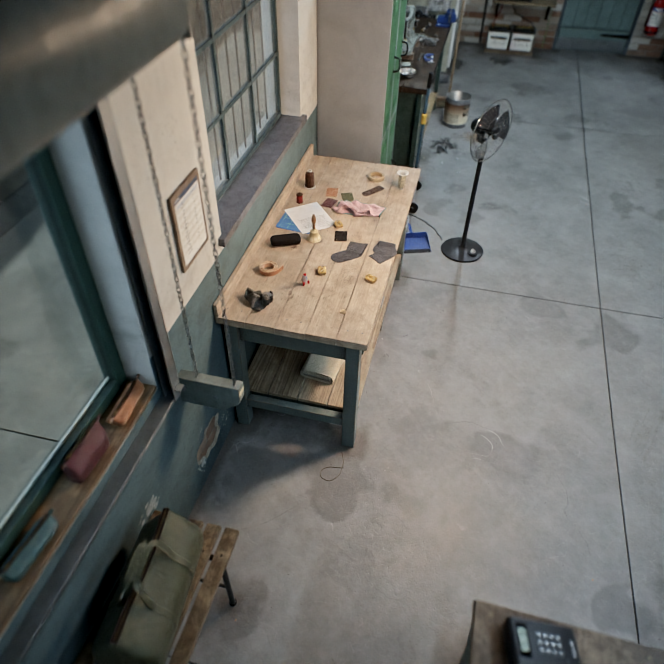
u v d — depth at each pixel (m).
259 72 3.234
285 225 3.440
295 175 3.725
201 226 2.509
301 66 3.527
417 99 4.910
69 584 2.056
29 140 1.036
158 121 2.057
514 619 1.759
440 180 5.534
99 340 2.209
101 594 2.296
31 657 1.922
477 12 7.893
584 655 1.762
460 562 2.906
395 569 2.876
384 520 3.056
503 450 3.376
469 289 4.399
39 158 1.712
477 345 3.978
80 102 1.148
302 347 2.957
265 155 3.329
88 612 2.225
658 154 5.914
